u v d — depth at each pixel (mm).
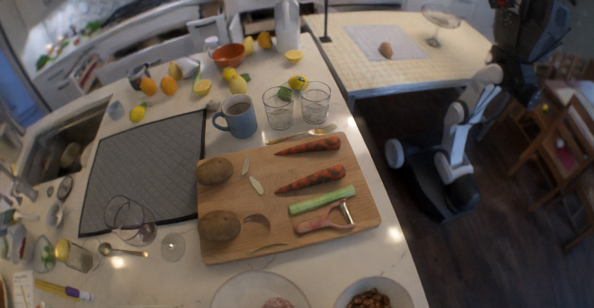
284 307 411
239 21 1744
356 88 1007
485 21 2157
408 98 2092
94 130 948
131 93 832
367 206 529
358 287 408
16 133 1445
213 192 546
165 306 367
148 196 563
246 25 1856
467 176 1217
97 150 654
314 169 584
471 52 1255
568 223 1277
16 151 646
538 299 1000
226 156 604
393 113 1981
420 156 1526
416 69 1101
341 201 525
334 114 717
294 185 540
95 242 482
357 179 568
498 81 794
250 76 834
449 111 1169
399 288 392
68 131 876
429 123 1919
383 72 1077
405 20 1450
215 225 449
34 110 1426
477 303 1098
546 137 1178
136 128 701
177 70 808
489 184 1569
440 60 1165
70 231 490
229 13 1715
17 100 1203
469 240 1342
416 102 2064
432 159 1511
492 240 1321
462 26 1496
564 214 1333
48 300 345
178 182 588
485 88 898
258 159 599
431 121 1932
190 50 1615
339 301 385
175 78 824
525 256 1210
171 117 719
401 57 1152
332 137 601
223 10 1639
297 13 819
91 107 854
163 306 366
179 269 467
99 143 672
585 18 1702
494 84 837
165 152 644
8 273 331
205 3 1658
